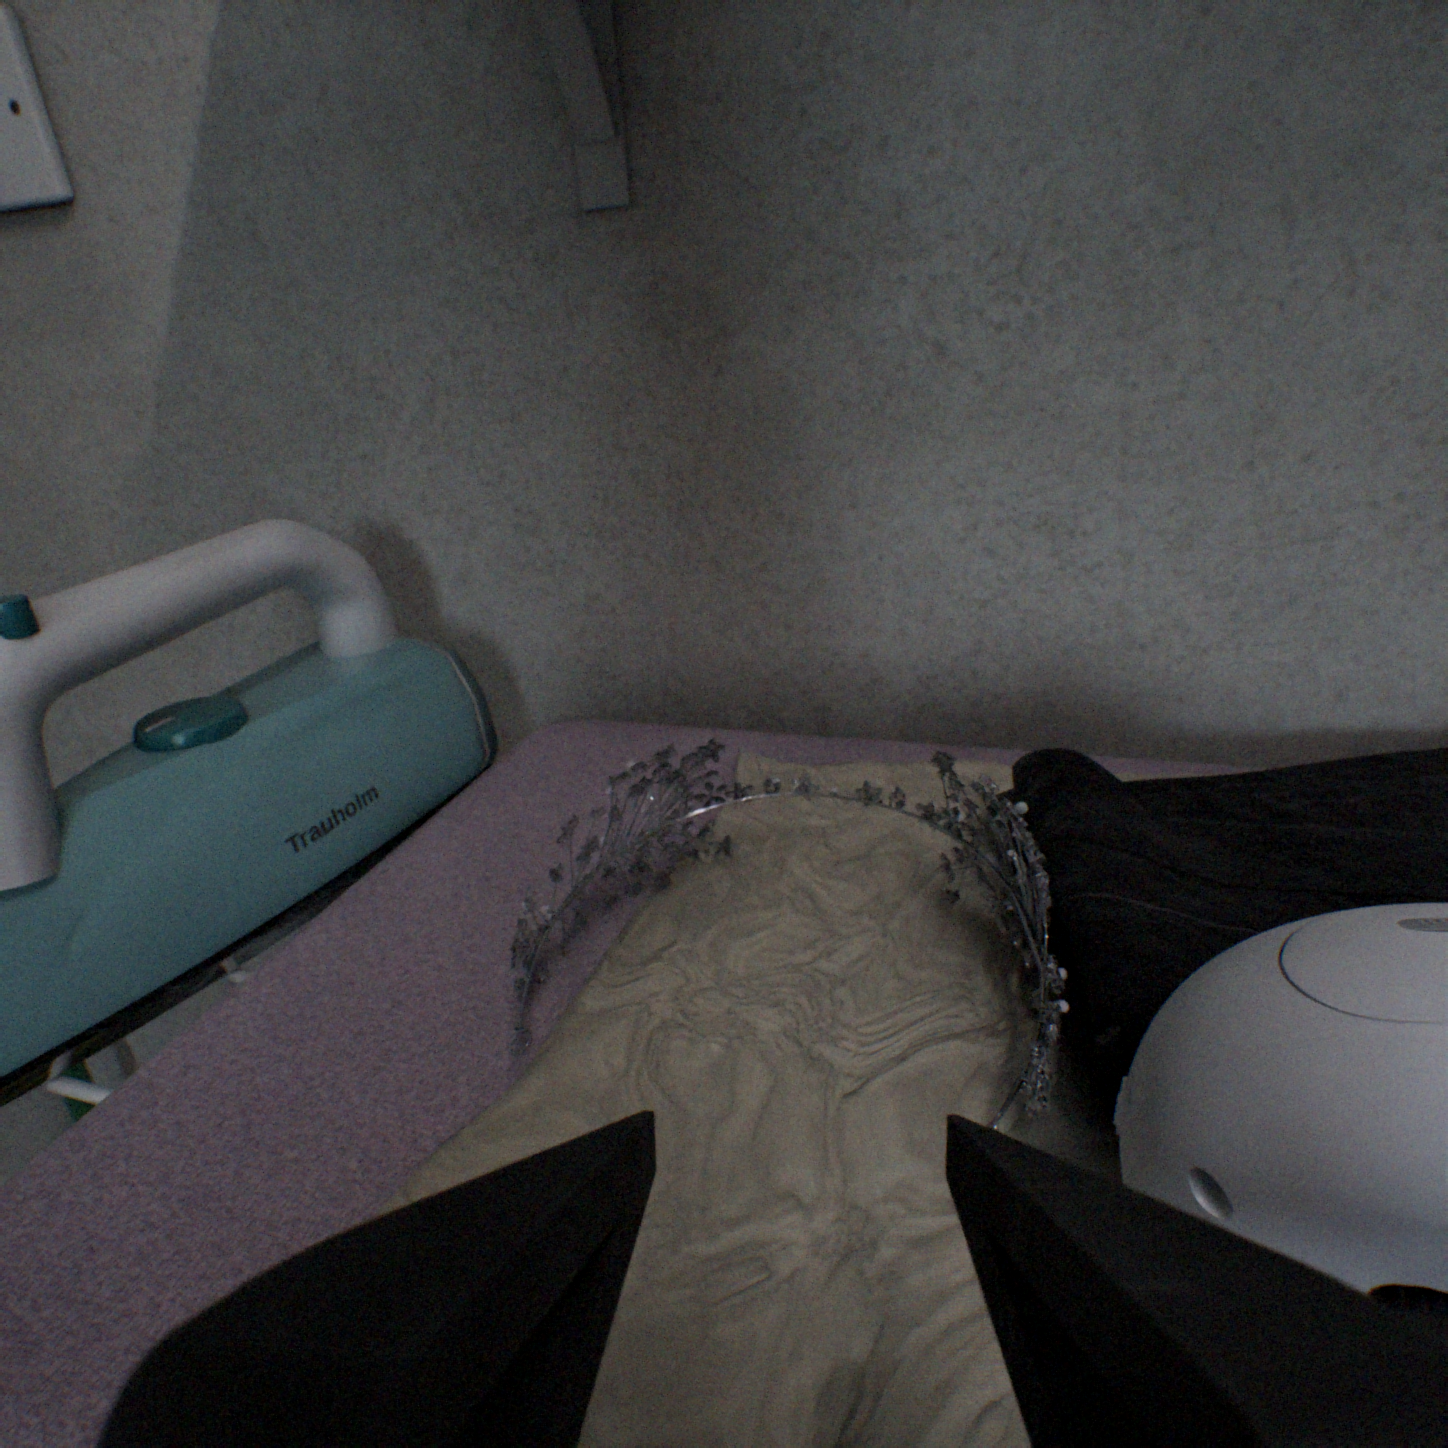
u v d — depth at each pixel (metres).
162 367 0.517
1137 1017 0.211
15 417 0.568
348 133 0.427
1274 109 0.318
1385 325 0.333
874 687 0.458
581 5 0.371
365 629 0.431
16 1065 0.285
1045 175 0.348
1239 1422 0.058
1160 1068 0.154
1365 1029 0.126
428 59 0.402
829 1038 0.259
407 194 0.430
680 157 0.386
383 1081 0.257
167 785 0.327
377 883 0.353
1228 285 0.343
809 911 0.315
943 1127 0.226
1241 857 0.271
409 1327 0.069
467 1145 0.229
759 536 0.445
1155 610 0.400
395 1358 0.064
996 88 0.341
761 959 0.293
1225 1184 0.136
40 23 0.454
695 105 0.376
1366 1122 0.121
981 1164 0.113
